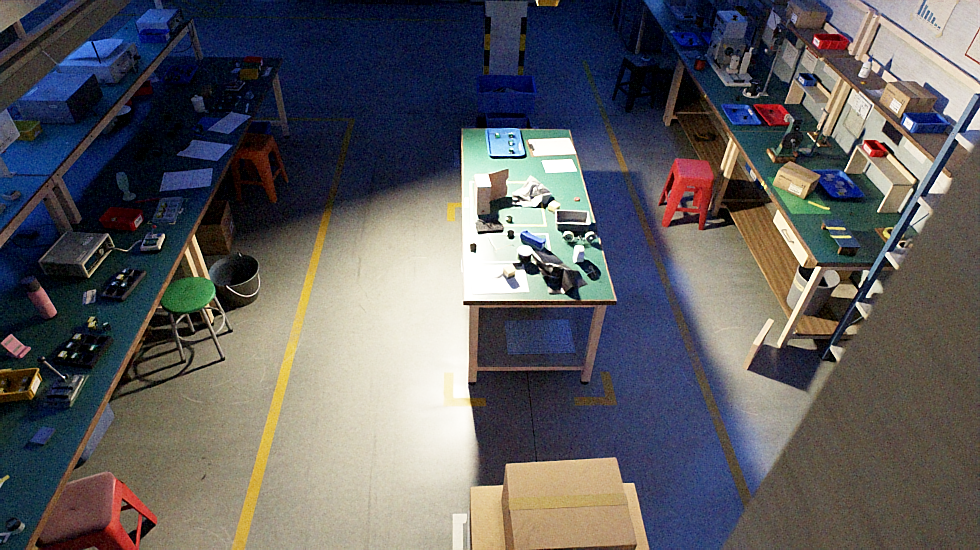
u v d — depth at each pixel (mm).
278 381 3701
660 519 3121
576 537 2291
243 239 4691
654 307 4261
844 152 4433
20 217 3105
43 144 3563
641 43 7534
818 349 4011
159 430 3427
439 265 4528
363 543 2989
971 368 302
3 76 2638
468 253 3478
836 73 4553
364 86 6691
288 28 7869
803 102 4990
